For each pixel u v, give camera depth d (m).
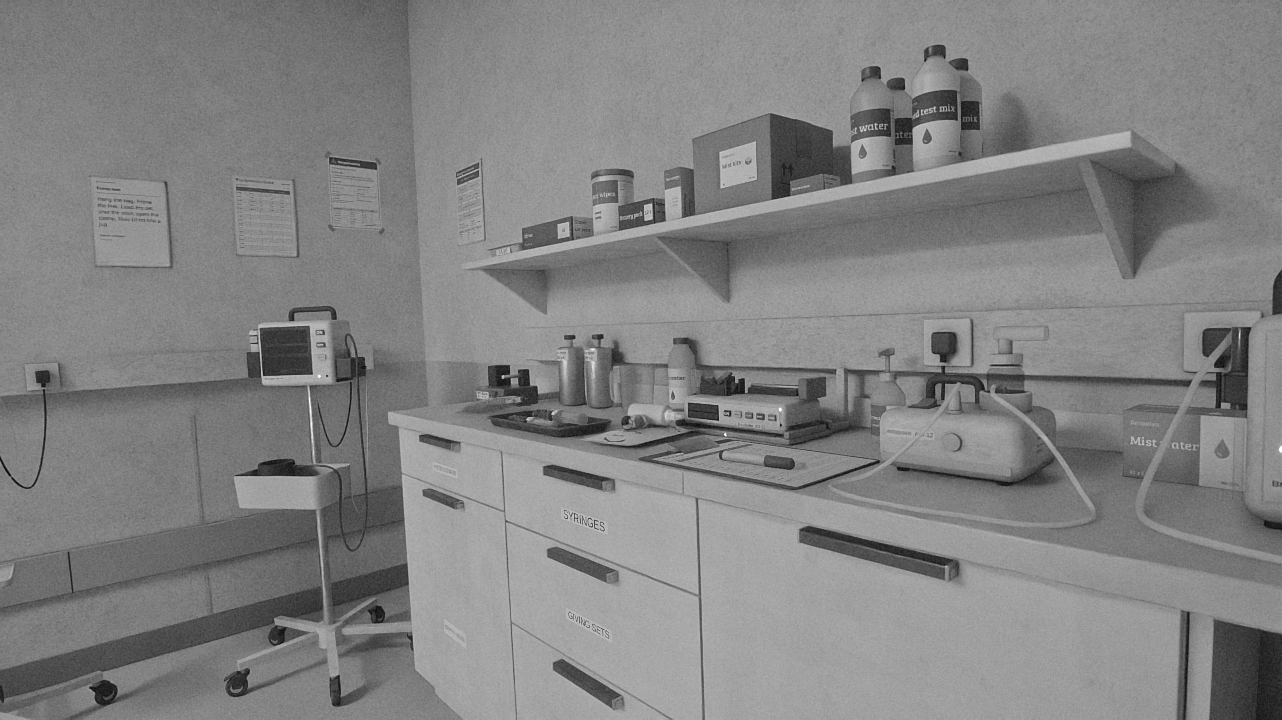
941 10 1.185
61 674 2.142
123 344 2.250
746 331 1.516
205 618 2.420
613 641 1.228
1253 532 0.635
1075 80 1.036
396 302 2.887
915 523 0.739
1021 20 1.088
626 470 1.119
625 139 1.858
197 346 2.397
